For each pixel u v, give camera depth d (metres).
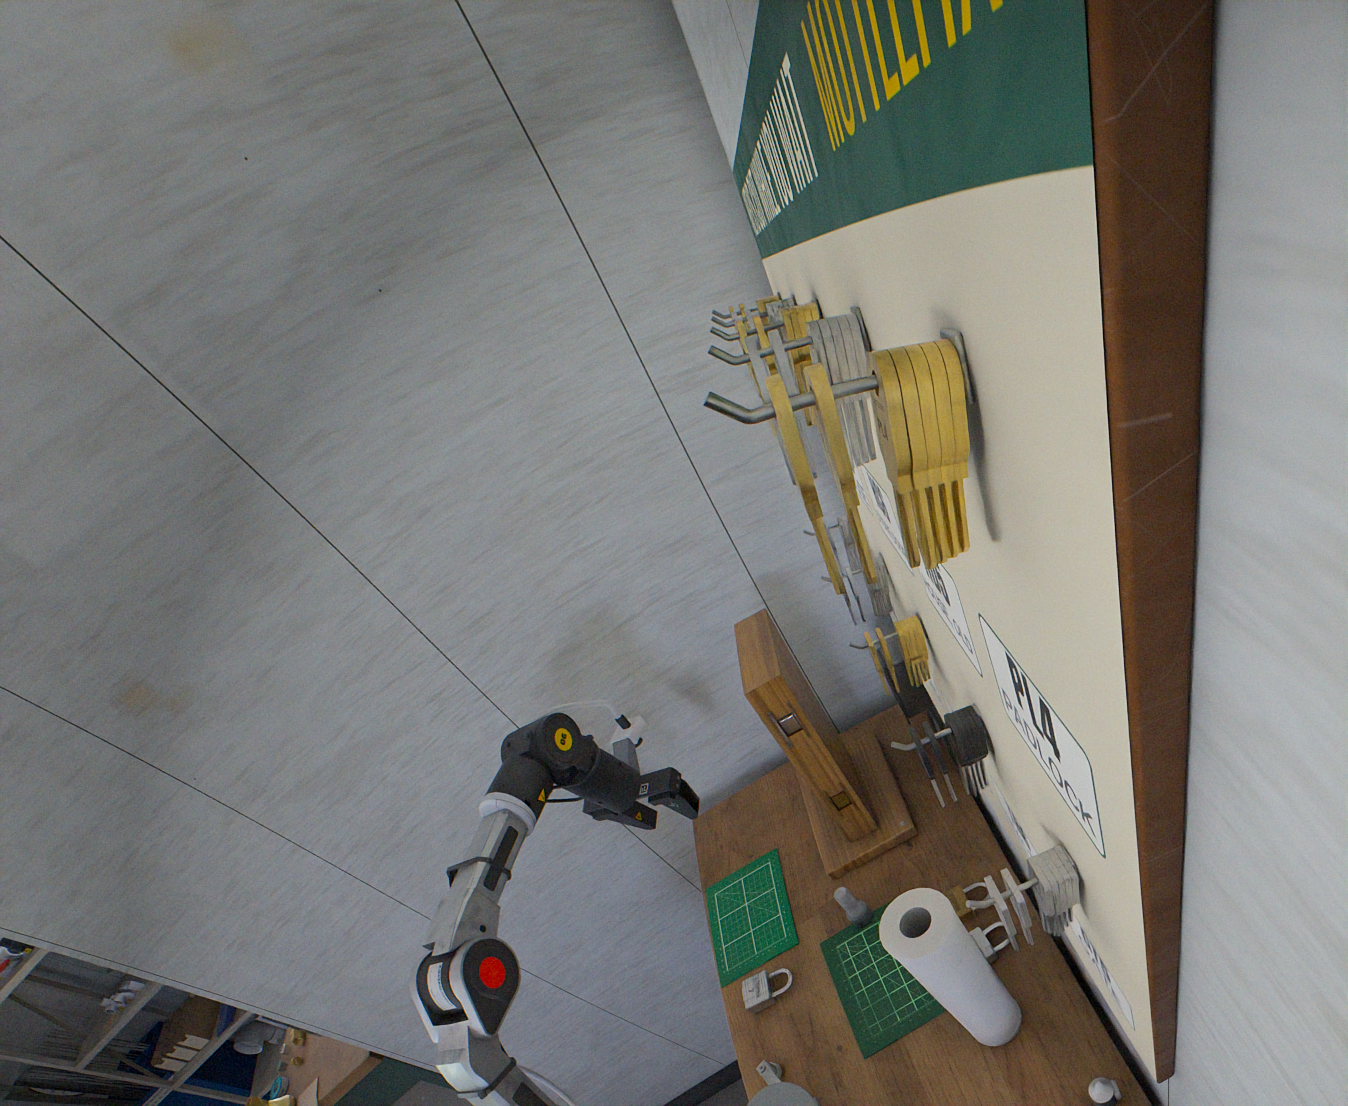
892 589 0.424
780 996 0.686
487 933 0.325
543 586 0.434
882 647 0.335
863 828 0.749
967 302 0.068
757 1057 0.653
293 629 0.248
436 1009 0.295
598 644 0.537
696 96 0.170
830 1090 0.640
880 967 0.700
